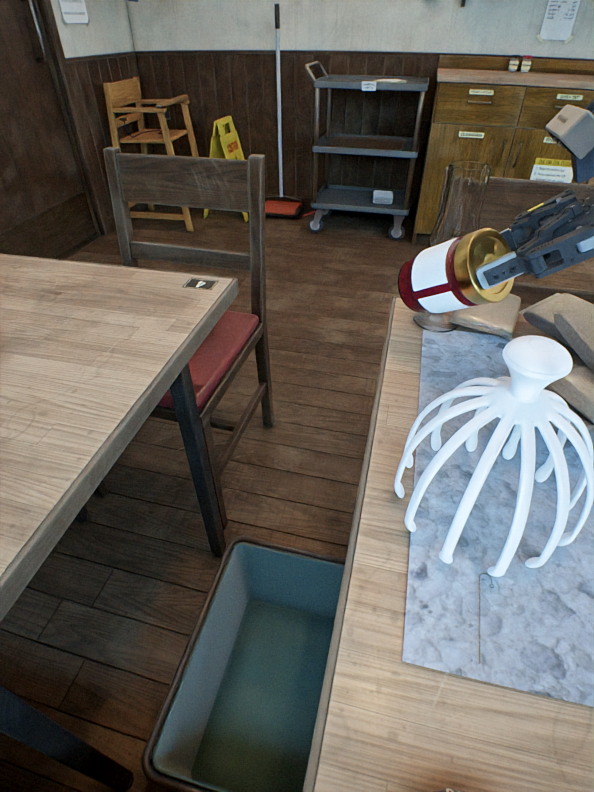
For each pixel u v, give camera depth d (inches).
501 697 10.57
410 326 23.59
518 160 86.05
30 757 30.70
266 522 45.96
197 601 39.63
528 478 10.83
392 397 19.17
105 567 42.08
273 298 82.70
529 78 77.33
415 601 12.37
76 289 27.01
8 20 74.57
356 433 55.80
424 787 9.28
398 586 12.77
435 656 11.26
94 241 104.96
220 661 32.58
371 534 14.08
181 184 39.99
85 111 93.55
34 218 88.31
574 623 11.83
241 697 32.50
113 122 95.32
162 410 35.15
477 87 80.19
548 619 11.93
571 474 15.81
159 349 22.00
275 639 35.68
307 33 95.34
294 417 58.06
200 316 24.43
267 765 29.36
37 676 34.78
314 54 97.41
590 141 12.90
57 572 41.64
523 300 37.82
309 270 91.89
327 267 92.99
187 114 104.12
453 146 87.36
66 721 32.47
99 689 34.16
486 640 11.54
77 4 85.55
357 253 98.58
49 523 14.46
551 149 83.45
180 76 106.91
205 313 24.69
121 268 29.25
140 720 32.61
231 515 46.61
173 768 25.75
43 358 21.46
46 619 38.26
